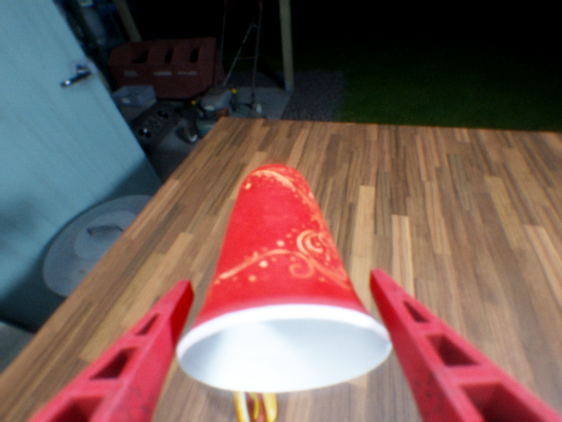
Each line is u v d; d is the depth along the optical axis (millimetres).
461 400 51
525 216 538
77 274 809
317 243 103
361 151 756
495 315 414
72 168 1081
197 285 508
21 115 891
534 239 499
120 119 1256
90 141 1134
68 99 1022
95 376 65
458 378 56
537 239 499
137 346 72
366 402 355
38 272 1024
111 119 1211
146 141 2417
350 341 113
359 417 345
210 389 385
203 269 532
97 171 1188
